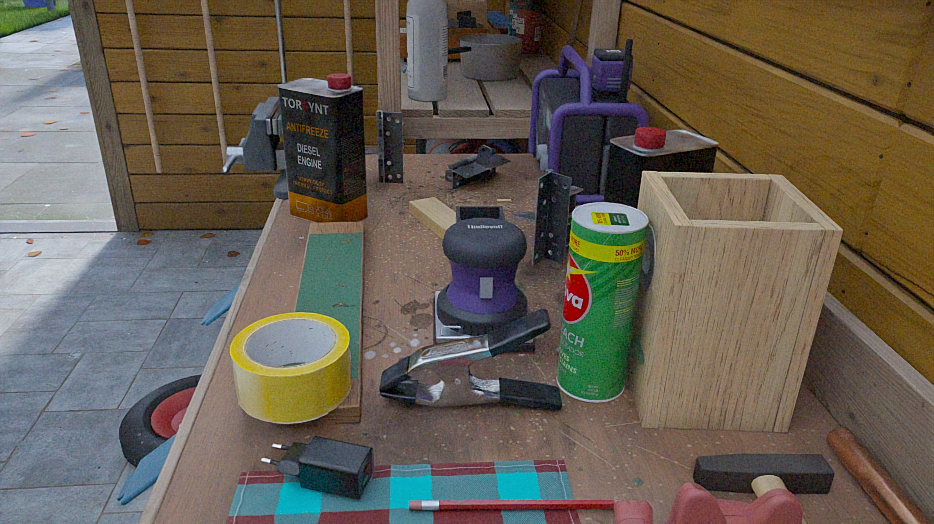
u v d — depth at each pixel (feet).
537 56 6.563
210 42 9.162
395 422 2.148
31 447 6.354
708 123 3.241
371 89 9.804
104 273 9.265
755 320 1.982
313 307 2.613
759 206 2.241
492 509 1.837
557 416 2.191
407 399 2.188
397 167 3.938
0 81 18.341
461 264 2.379
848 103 2.247
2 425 6.607
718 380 2.072
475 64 5.563
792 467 1.909
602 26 4.514
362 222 3.323
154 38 9.309
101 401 6.934
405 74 5.753
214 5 9.188
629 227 2.036
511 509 1.844
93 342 7.841
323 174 3.322
